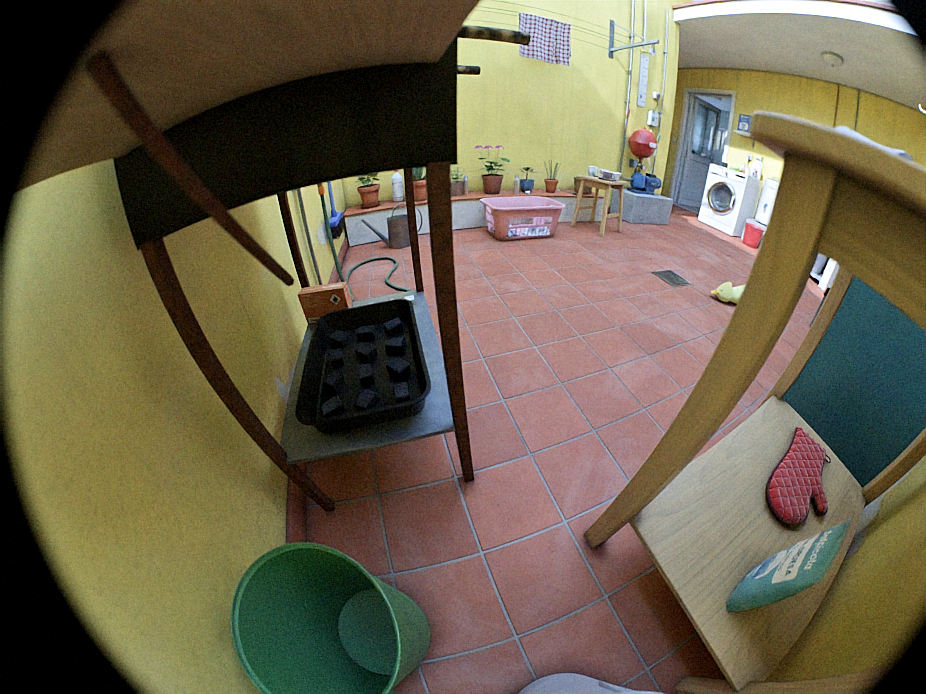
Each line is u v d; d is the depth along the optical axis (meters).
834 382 0.536
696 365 1.007
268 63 0.102
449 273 0.337
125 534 0.083
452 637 0.366
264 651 0.151
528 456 0.723
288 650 0.190
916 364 0.254
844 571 0.222
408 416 0.525
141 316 0.191
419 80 0.202
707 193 3.058
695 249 2.227
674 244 2.260
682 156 3.834
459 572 0.481
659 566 0.334
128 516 0.098
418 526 0.557
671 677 0.255
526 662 0.329
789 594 0.156
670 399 0.872
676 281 1.609
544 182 2.500
